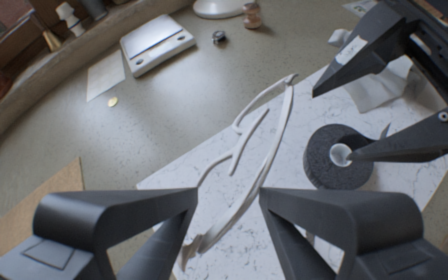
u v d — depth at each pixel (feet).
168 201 0.215
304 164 0.718
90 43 1.495
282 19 1.309
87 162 0.944
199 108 0.991
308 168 0.674
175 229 0.246
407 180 0.619
